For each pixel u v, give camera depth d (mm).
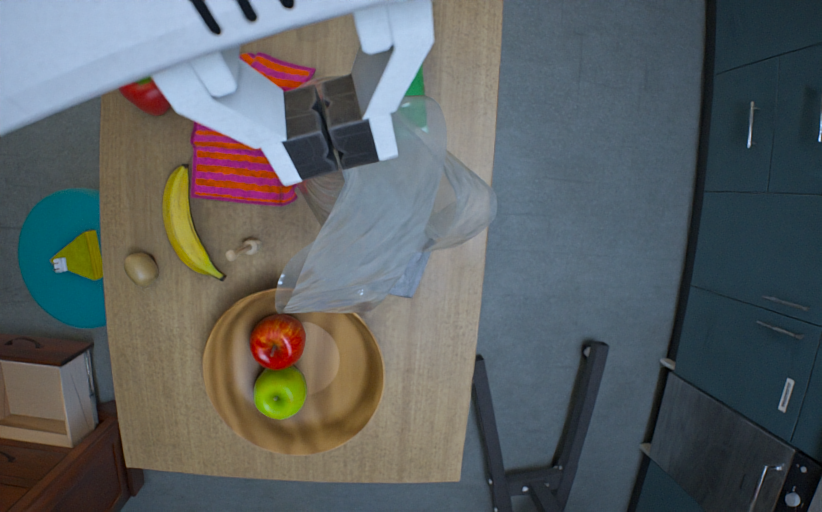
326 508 1772
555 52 1527
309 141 92
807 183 1093
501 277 1658
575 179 1618
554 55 1529
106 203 541
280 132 89
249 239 550
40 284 814
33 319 1514
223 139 528
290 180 101
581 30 1520
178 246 526
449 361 624
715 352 1447
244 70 88
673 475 1576
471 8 541
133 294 565
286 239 573
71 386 1314
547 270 1671
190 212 541
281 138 89
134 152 533
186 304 575
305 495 1751
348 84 96
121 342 575
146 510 1703
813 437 1015
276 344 532
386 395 624
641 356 1784
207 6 51
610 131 1598
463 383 632
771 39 1194
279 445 558
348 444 633
